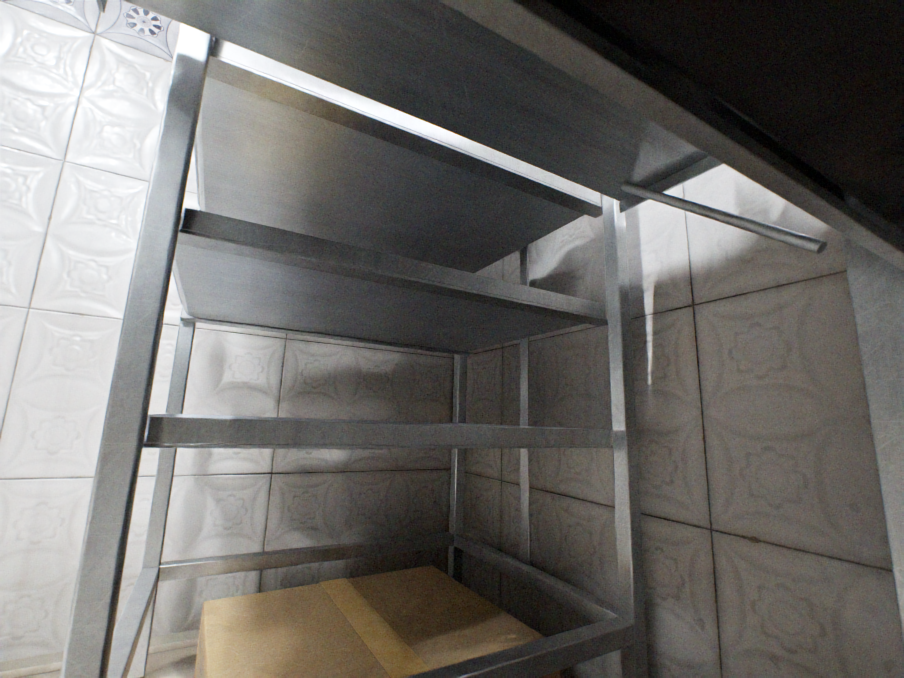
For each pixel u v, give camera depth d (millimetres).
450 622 618
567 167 541
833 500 430
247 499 872
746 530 496
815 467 447
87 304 791
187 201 903
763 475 488
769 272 509
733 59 162
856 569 408
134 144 870
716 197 577
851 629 405
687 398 579
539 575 699
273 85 446
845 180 236
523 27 141
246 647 531
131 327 326
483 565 938
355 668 495
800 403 466
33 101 796
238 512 861
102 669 288
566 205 672
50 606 703
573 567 716
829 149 211
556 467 780
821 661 421
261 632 569
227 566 720
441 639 569
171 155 358
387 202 691
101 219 822
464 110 448
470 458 1037
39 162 787
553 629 737
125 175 853
